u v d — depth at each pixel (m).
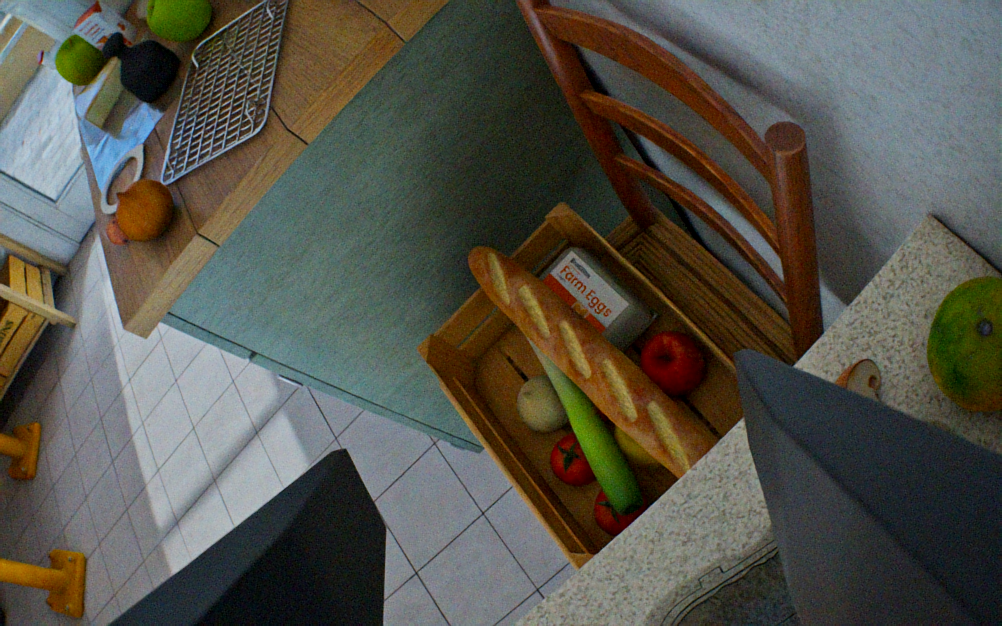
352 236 0.926
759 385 0.053
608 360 0.800
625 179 0.927
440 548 1.521
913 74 0.334
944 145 0.361
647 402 0.758
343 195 0.878
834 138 0.499
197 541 1.897
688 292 0.952
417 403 1.225
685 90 0.580
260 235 0.847
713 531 0.447
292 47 0.823
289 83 0.794
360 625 0.060
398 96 0.828
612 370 0.794
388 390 1.162
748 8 0.442
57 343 2.723
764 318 0.892
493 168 0.981
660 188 0.863
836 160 0.529
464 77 0.859
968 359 0.346
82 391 2.482
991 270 0.403
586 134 0.856
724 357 0.778
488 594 1.429
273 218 0.842
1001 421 0.371
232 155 0.800
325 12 0.816
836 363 0.443
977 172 0.348
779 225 0.550
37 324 2.582
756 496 0.441
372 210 0.917
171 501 2.008
